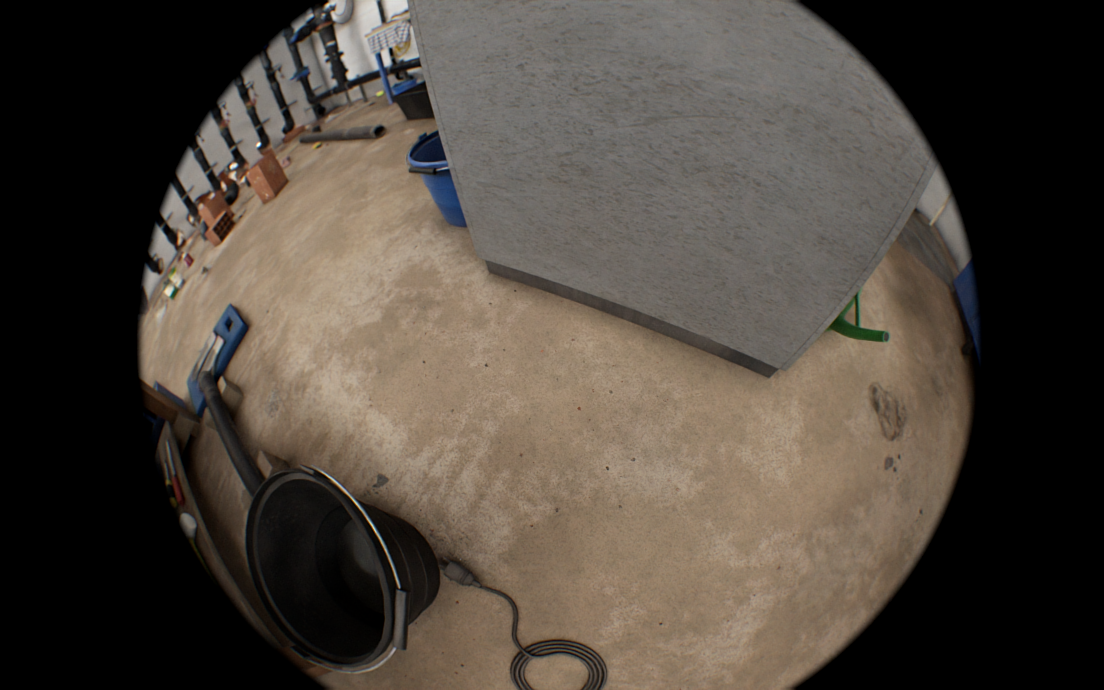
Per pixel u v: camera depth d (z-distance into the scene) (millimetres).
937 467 381
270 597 212
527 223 568
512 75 318
